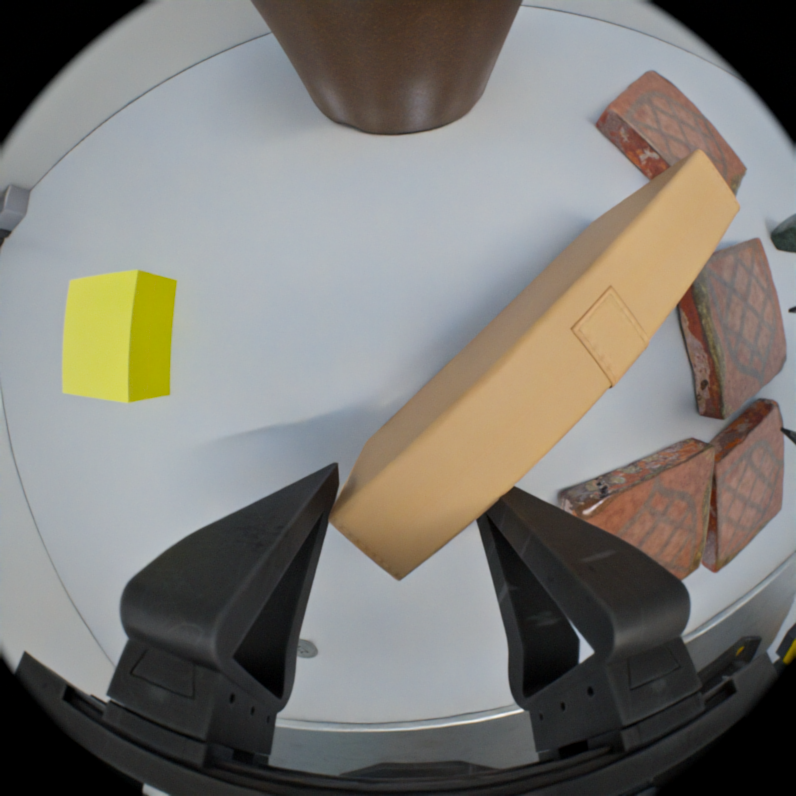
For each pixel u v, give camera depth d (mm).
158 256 178
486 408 83
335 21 71
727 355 147
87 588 222
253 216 174
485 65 112
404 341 181
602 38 138
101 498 204
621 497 160
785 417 175
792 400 172
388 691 217
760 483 156
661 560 165
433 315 179
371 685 216
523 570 81
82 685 176
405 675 213
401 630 206
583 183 164
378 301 179
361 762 227
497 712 212
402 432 112
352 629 207
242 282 180
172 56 133
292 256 177
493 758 221
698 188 70
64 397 194
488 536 93
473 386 84
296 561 82
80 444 199
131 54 106
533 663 63
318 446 190
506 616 76
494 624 203
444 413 85
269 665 61
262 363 185
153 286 158
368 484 88
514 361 82
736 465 155
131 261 179
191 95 160
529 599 75
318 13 66
